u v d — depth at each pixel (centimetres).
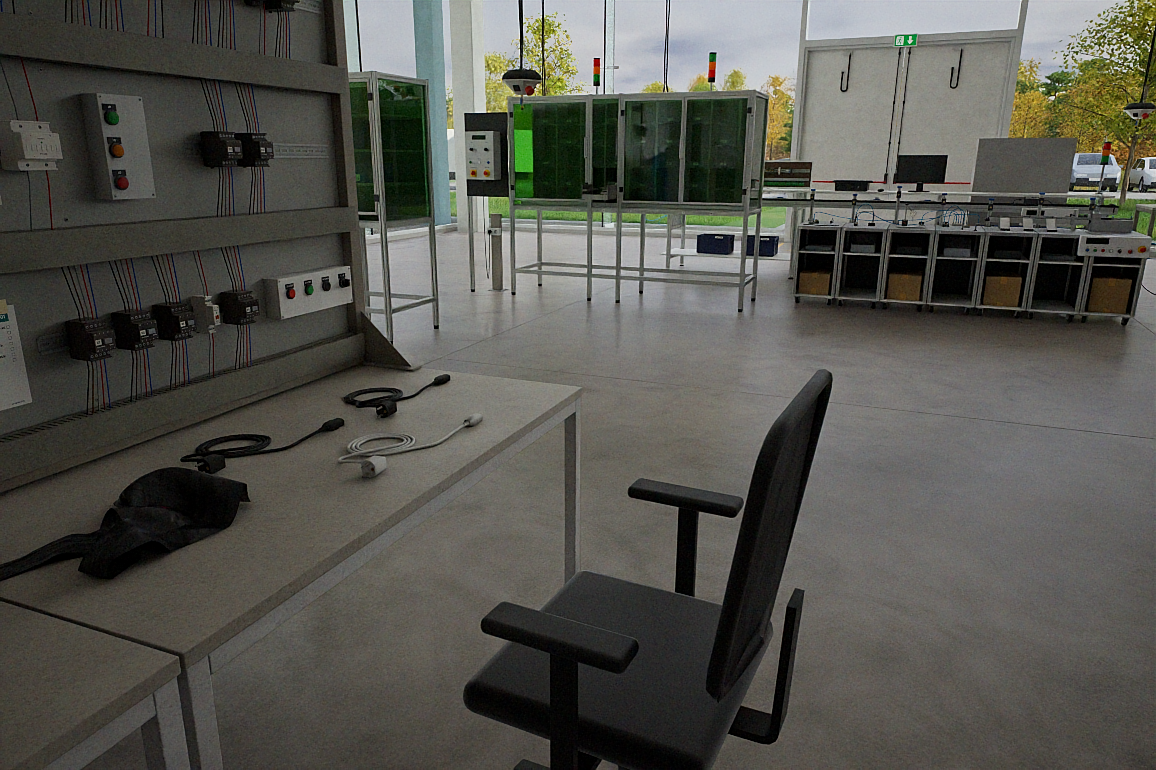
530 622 120.3
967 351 587.0
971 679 216.9
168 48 167.1
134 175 163.8
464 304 767.0
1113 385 500.0
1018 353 581.5
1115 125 2398.1
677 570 172.6
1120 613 249.0
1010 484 347.0
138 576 119.7
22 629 106.3
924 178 897.5
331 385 220.0
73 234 152.7
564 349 588.1
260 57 189.9
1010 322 692.0
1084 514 318.1
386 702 206.5
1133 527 307.2
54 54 145.8
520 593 258.2
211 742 107.9
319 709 203.9
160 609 111.0
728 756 188.4
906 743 193.0
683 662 144.2
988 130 1203.5
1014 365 547.6
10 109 145.1
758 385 496.7
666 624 155.9
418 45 1644.6
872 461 372.5
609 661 112.0
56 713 90.4
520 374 519.6
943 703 207.3
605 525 306.3
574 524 227.3
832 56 1259.1
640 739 125.4
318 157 218.5
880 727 198.4
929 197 1256.6
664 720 129.3
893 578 268.7
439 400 206.8
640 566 275.6
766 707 205.2
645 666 143.0
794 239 923.4
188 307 184.4
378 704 205.7
